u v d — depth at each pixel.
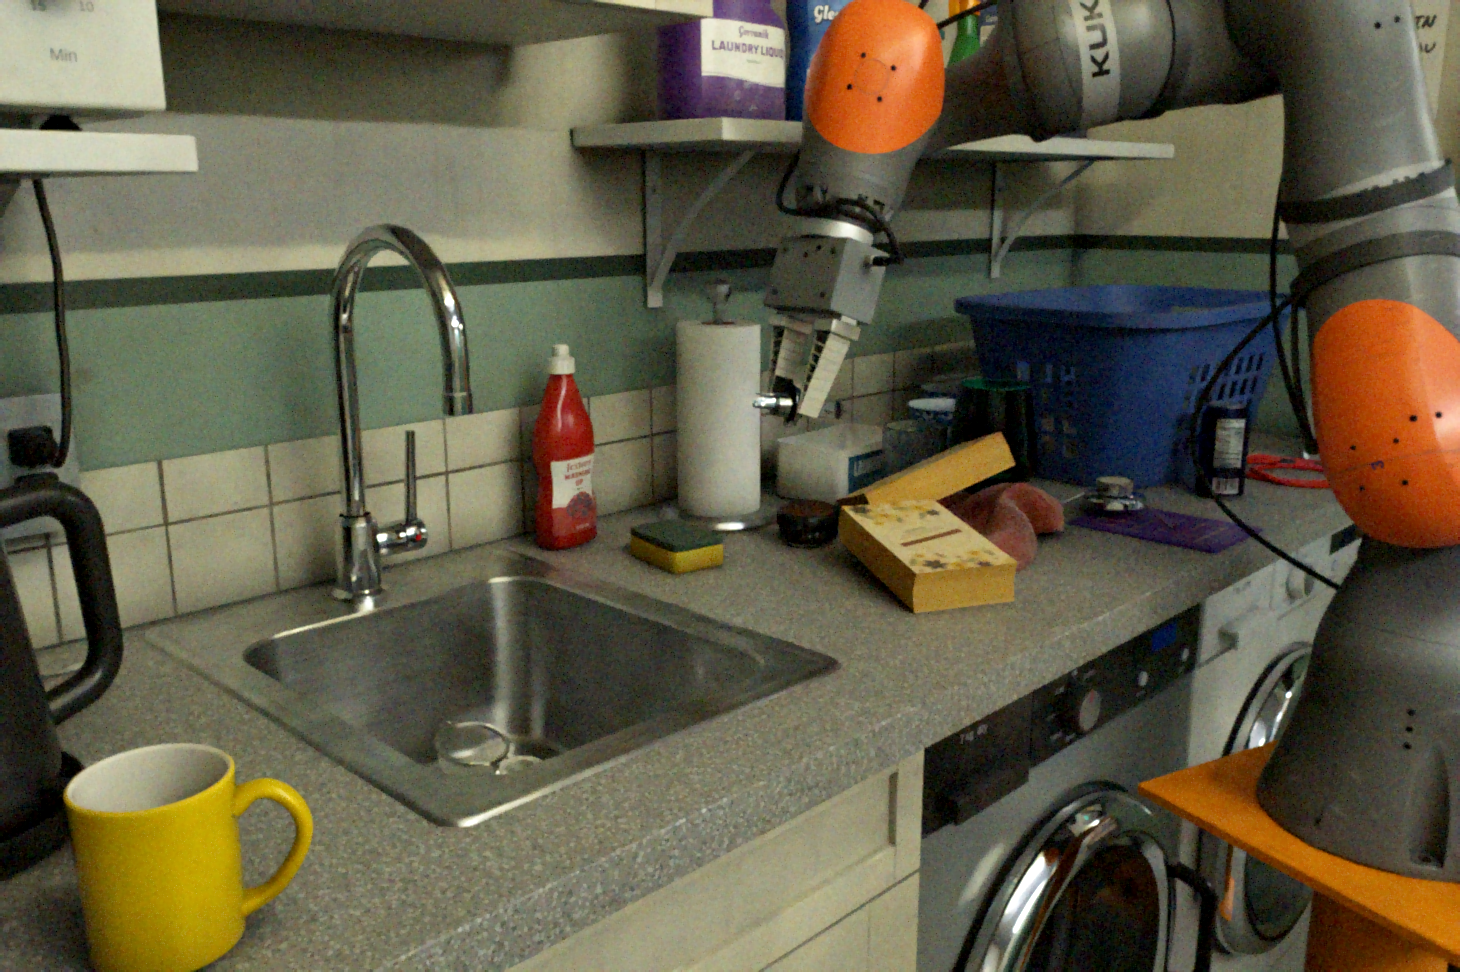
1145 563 1.313
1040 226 2.128
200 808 0.608
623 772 0.840
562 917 0.714
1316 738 1.132
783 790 0.845
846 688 0.982
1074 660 1.124
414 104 1.246
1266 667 1.712
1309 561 1.733
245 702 0.954
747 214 1.612
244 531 1.186
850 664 1.033
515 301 1.371
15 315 1.018
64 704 0.808
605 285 1.459
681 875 0.783
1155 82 1.111
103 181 1.050
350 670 1.153
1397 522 1.018
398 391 1.284
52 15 0.689
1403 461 0.996
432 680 1.218
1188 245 2.068
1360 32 1.021
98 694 0.828
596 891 0.731
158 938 0.608
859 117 1.112
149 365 1.101
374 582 1.194
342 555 1.180
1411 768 1.069
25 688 0.736
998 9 1.131
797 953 0.956
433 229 1.284
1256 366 1.748
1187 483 1.676
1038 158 1.877
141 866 0.597
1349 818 1.093
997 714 1.171
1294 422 1.993
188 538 1.149
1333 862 1.089
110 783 0.648
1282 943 1.937
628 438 1.521
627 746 0.871
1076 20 1.085
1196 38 1.127
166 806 0.597
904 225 1.854
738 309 1.627
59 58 0.695
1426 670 1.060
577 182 1.407
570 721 1.248
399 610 1.185
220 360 1.146
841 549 1.368
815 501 1.387
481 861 0.728
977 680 1.006
